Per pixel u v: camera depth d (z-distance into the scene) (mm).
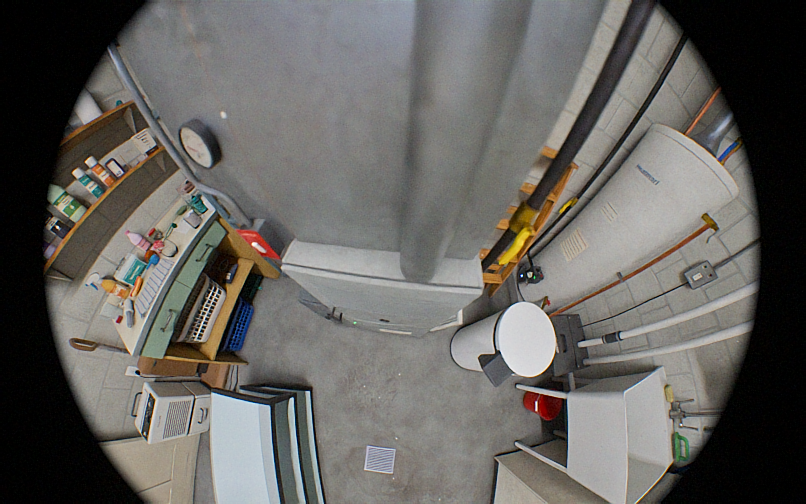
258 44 69
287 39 73
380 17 67
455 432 782
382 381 998
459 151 115
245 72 88
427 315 519
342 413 842
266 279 1375
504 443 692
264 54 79
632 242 400
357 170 211
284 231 384
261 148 175
